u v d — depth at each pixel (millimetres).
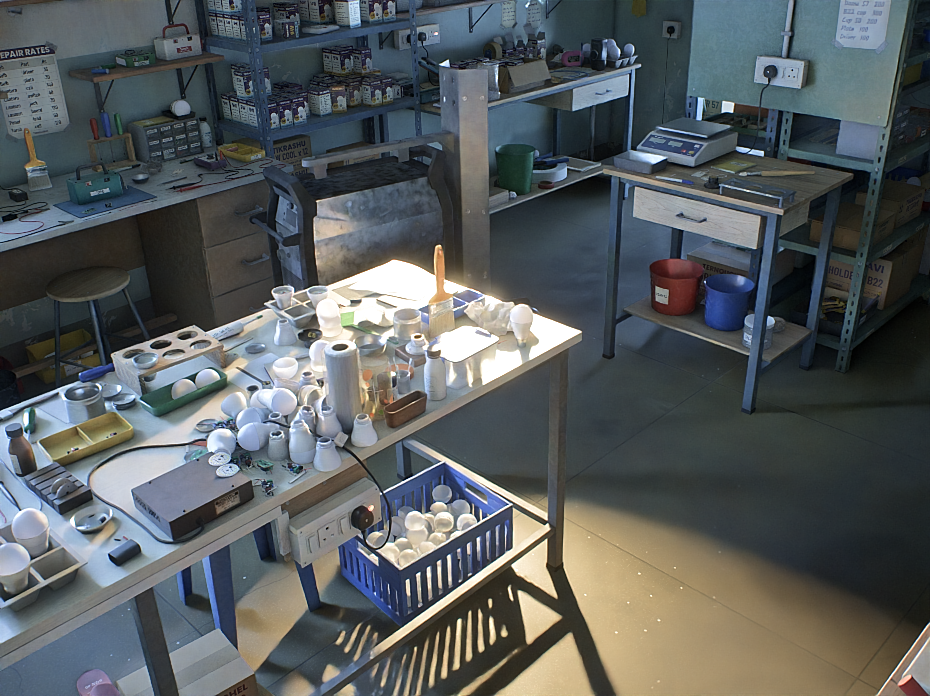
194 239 3586
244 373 2155
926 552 2659
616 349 3831
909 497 2890
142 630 1625
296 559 1805
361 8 4109
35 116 3531
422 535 2572
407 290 2540
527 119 5586
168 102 3902
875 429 3241
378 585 2459
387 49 4652
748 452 3136
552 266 4647
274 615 2504
